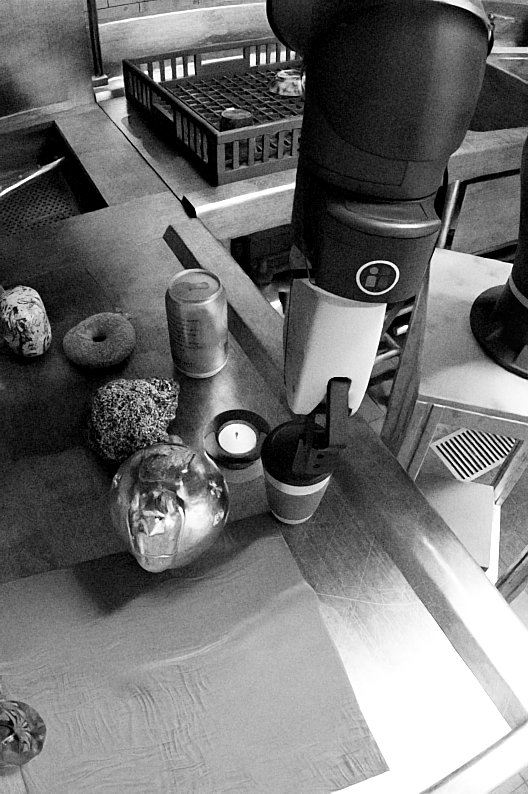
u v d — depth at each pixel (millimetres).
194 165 1047
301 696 461
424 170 292
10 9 1023
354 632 500
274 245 2007
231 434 609
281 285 1408
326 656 484
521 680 445
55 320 765
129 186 997
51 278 825
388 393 1820
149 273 831
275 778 414
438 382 768
